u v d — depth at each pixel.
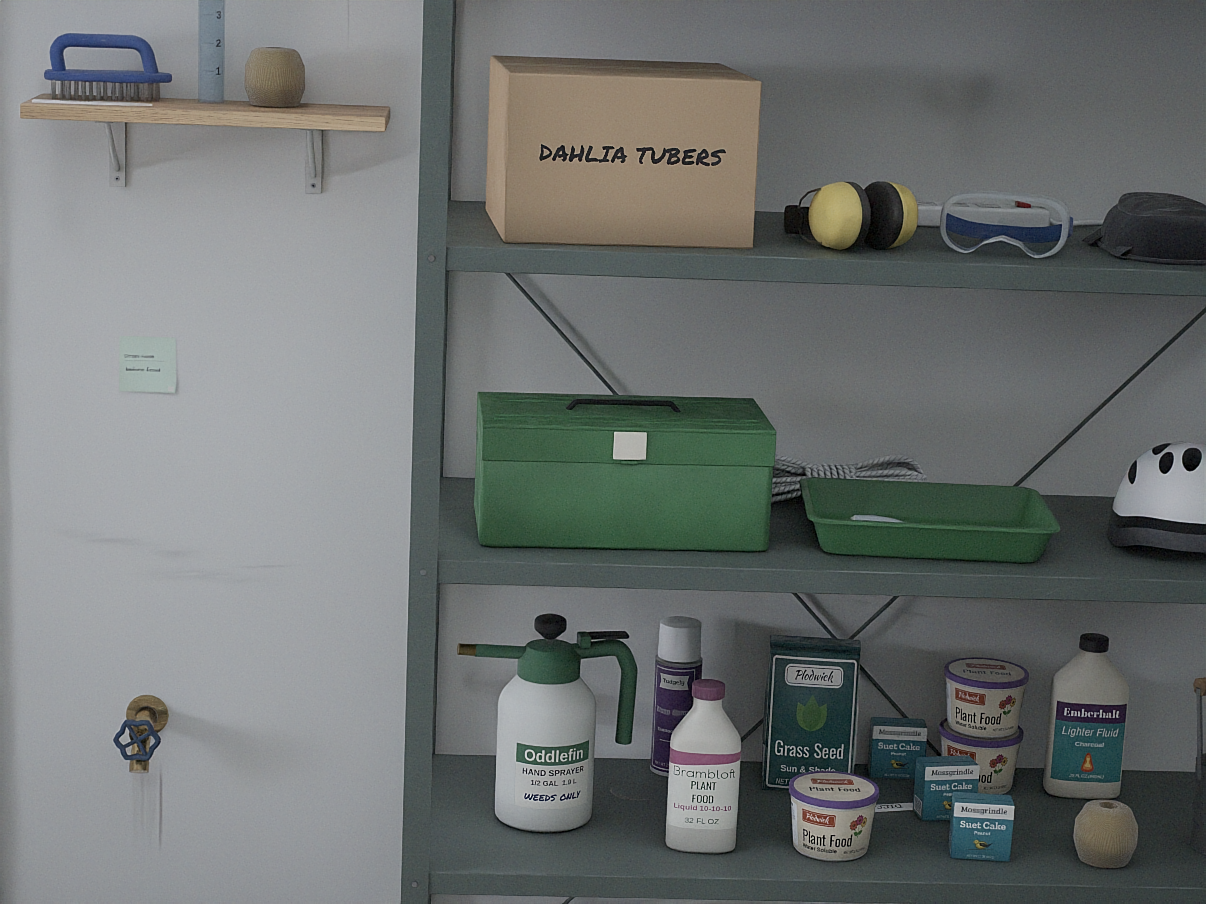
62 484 3.423
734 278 2.944
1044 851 3.244
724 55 3.335
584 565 3.013
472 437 3.435
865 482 3.284
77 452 3.414
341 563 3.466
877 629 3.523
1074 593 3.050
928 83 3.355
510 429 3.035
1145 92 3.372
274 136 3.331
